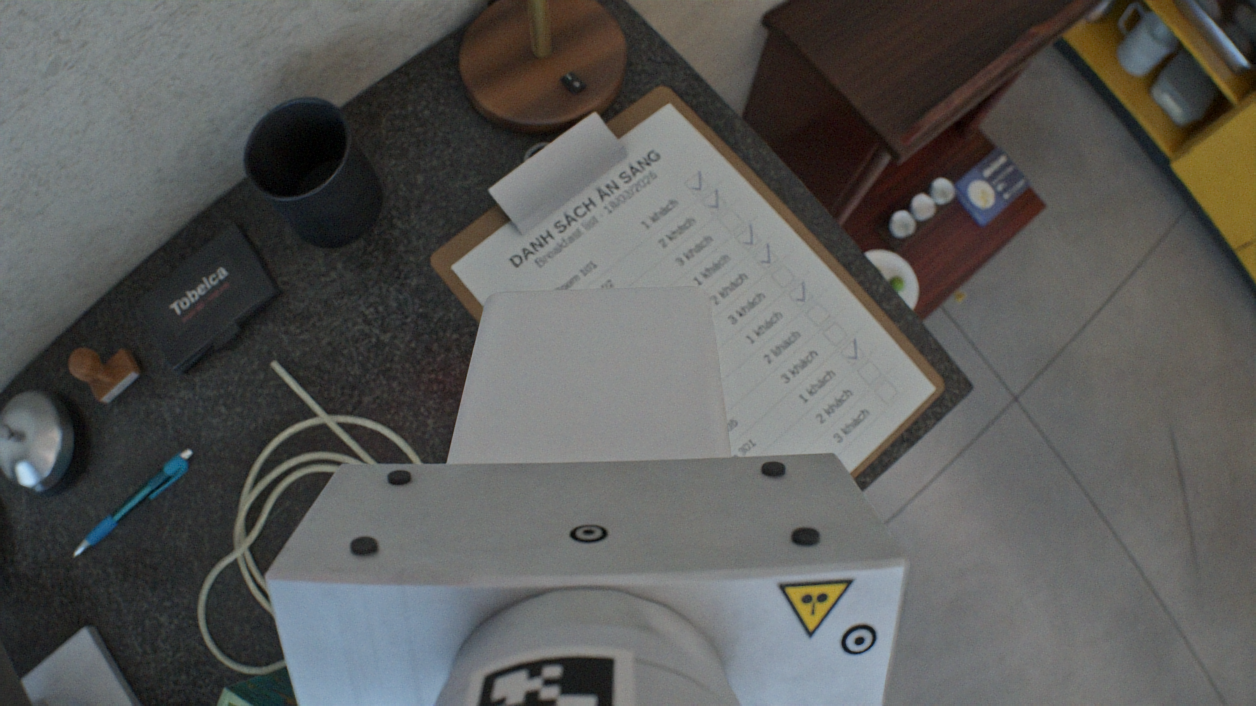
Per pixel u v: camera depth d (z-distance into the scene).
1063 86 1.870
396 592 0.162
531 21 0.580
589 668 0.133
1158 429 1.676
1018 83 1.864
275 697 0.465
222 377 0.586
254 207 0.618
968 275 1.560
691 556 0.170
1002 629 1.568
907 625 1.568
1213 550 1.612
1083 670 1.548
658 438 0.261
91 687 0.512
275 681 0.495
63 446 0.540
